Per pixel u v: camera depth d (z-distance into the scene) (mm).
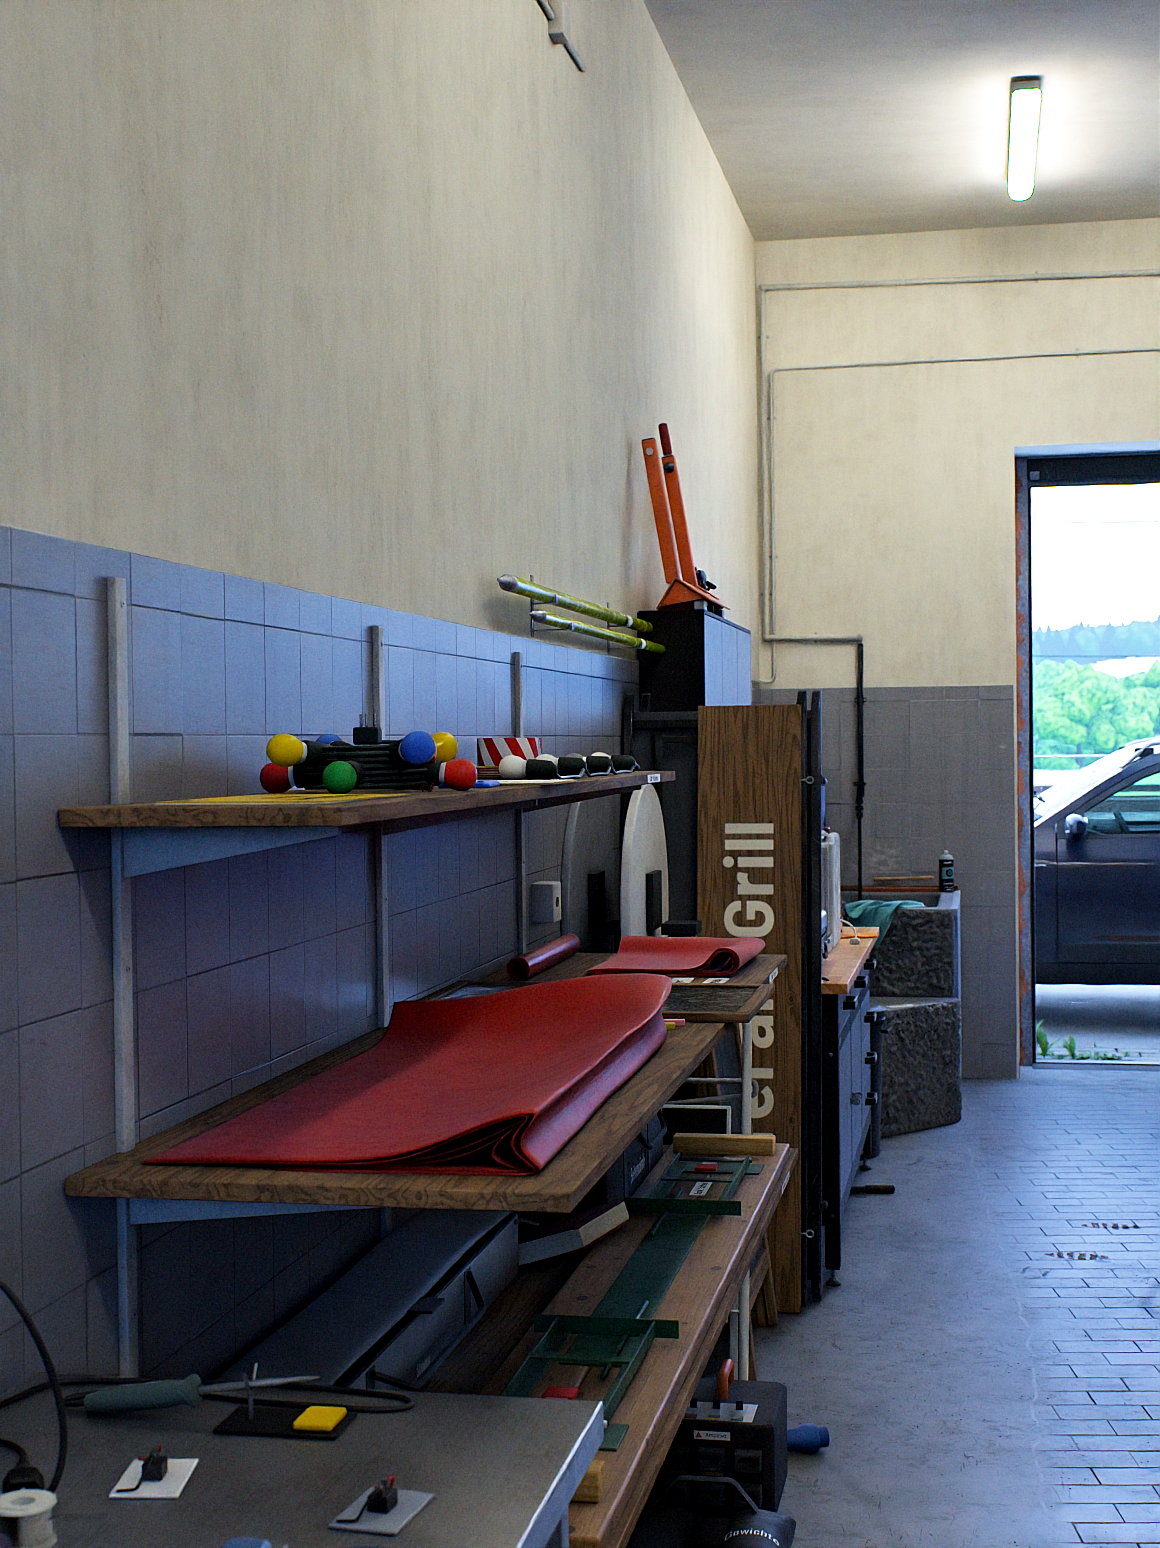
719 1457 3902
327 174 3188
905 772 9130
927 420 9091
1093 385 8949
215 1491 1780
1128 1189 6824
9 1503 1665
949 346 9067
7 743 2110
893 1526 3928
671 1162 4022
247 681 2799
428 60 3779
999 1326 5253
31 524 2185
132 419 2447
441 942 3784
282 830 2324
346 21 3290
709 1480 3769
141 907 2441
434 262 3808
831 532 9183
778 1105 5451
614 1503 2315
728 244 8258
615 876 5568
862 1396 4707
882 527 9138
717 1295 3190
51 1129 2201
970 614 9070
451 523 3913
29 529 2181
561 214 4968
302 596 3028
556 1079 2503
